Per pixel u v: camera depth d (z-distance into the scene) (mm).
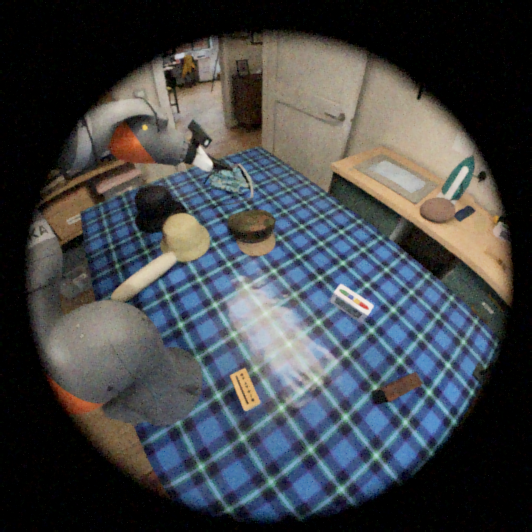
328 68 1259
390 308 827
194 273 898
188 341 735
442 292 875
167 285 861
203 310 804
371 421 605
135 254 949
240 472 528
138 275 801
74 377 274
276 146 2145
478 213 1031
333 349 733
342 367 699
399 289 879
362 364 705
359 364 705
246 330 764
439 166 1179
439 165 1176
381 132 1367
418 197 1052
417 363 705
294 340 748
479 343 740
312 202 1191
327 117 1479
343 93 1276
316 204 1182
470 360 703
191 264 924
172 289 851
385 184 1102
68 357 275
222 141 3265
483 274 808
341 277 906
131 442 1110
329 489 503
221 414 612
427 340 753
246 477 521
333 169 1223
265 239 983
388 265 951
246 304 823
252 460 546
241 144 3206
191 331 756
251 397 557
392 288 881
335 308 823
